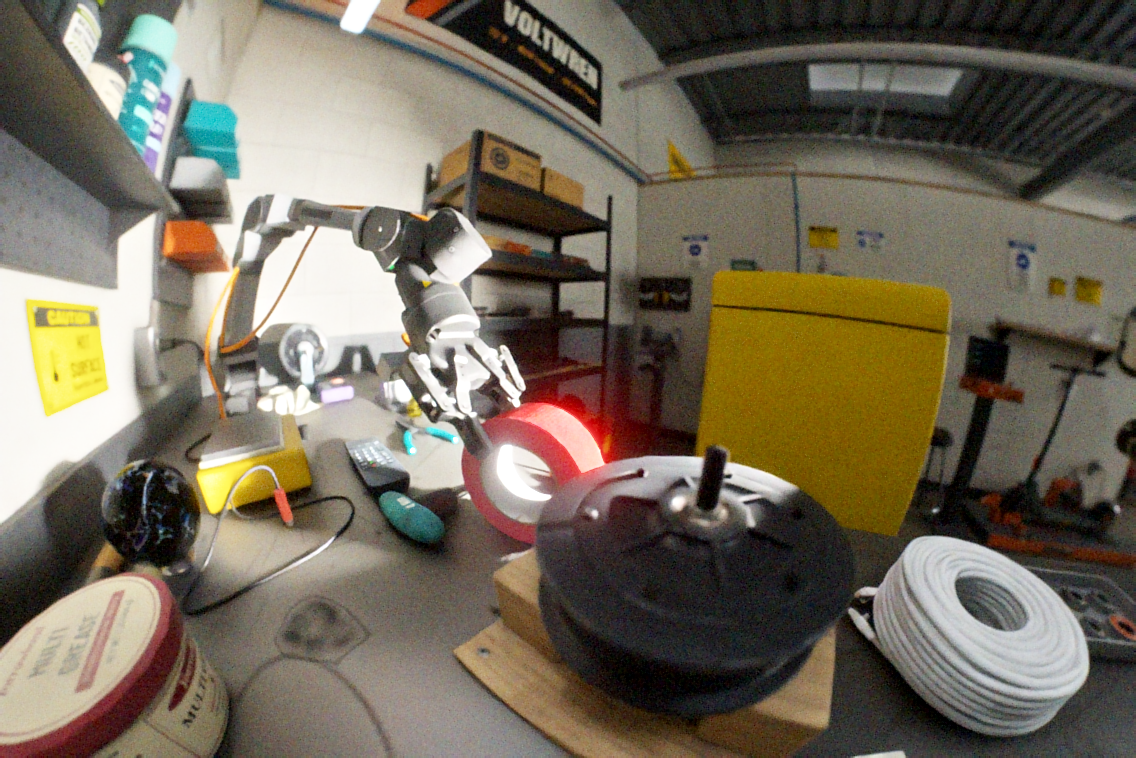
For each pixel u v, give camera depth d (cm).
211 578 12.1
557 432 25.5
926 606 9.0
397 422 55.4
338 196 90.5
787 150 405.9
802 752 6.8
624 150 247.5
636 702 8.2
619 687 8.9
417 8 76.3
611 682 9.1
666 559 11.9
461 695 12.0
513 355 186.4
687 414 283.0
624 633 8.2
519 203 138.4
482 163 101.5
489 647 15.1
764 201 209.9
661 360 258.2
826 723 5.4
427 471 40.0
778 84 276.4
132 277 18.7
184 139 23.5
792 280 83.0
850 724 7.2
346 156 87.1
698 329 265.8
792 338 85.1
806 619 7.5
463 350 28.9
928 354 54.1
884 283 62.8
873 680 9.2
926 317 53.4
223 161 39.1
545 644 14.4
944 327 49.6
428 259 29.8
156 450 23.8
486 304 164.8
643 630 8.3
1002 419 105.5
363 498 31.1
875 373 66.9
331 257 95.6
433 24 87.5
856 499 71.3
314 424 51.1
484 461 27.7
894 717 6.2
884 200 148.1
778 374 89.6
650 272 284.0
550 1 134.6
